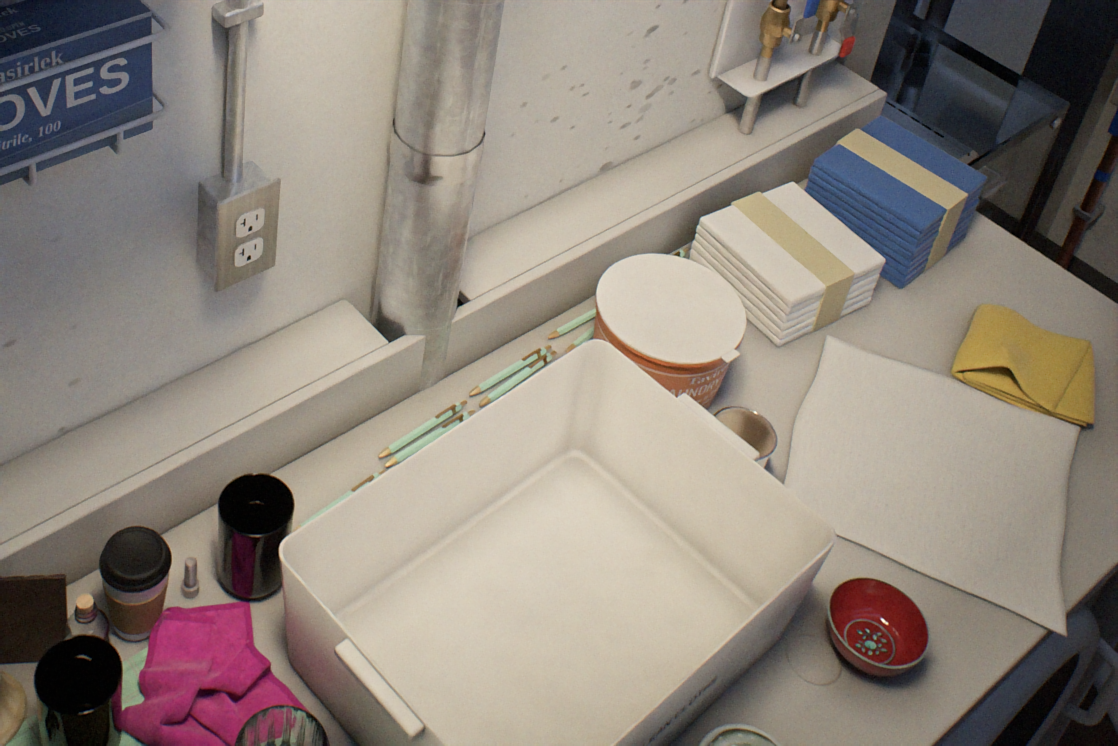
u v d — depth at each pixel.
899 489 1.627
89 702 1.314
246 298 1.557
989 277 1.949
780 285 1.776
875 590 1.477
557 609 1.457
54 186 1.299
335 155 1.535
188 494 1.488
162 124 1.348
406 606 1.442
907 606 1.461
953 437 1.699
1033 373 1.769
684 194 1.889
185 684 1.318
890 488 1.627
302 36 1.412
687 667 1.417
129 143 1.332
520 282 1.721
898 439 1.688
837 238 1.861
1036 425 1.723
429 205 1.528
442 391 1.685
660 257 1.740
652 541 1.536
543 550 1.513
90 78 1.161
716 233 1.849
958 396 1.753
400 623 1.426
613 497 1.579
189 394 1.529
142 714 1.299
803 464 1.641
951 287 1.924
